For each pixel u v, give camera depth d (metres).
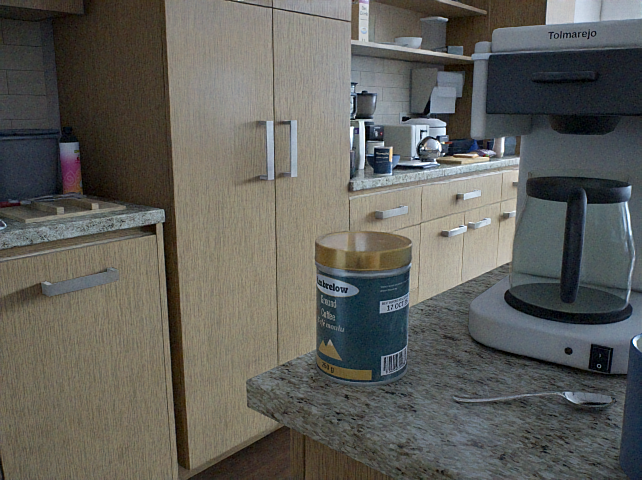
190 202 1.608
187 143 1.572
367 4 2.691
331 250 0.530
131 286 1.505
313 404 0.514
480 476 0.411
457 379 0.561
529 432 0.467
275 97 1.789
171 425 1.668
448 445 0.450
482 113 0.591
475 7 3.488
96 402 1.476
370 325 0.535
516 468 0.420
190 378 1.697
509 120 0.651
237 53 1.655
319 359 0.572
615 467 0.420
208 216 1.662
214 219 1.680
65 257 1.360
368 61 3.120
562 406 0.508
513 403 0.514
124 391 1.534
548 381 0.556
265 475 1.897
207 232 1.667
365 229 2.240
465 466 0.423
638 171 0.666
